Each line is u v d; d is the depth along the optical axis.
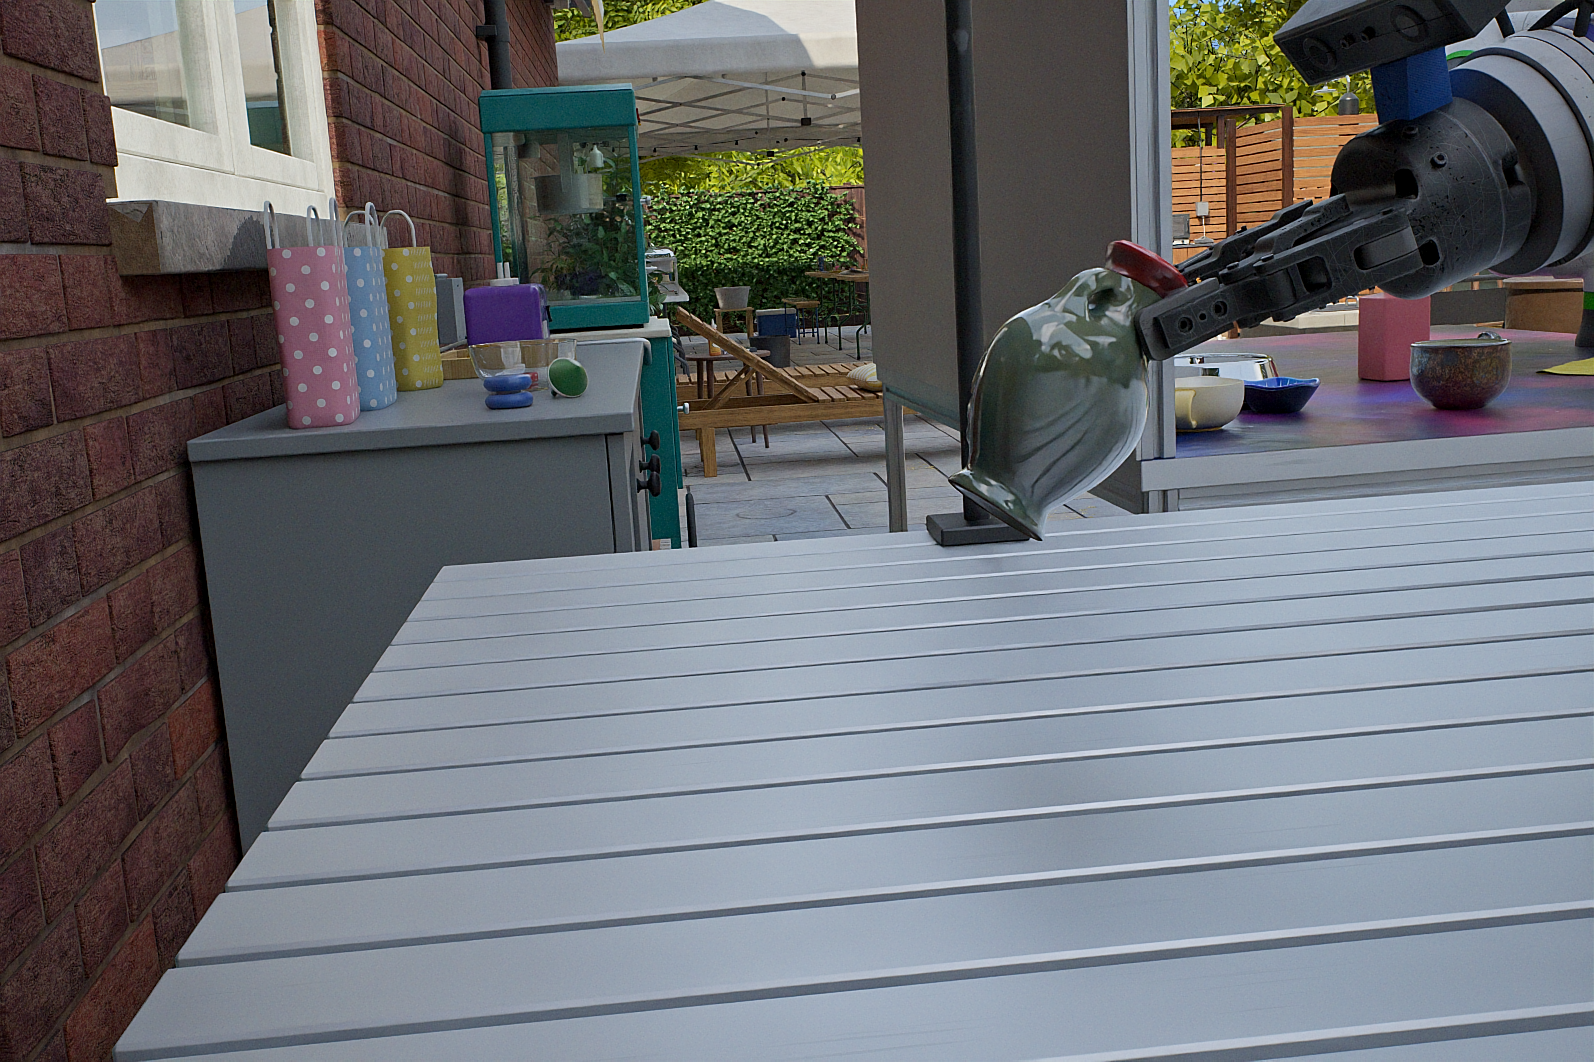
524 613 0.904
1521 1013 0.391
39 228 1.301
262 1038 0.418
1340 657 0.714
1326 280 0.642
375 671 0.798
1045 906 0.468
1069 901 0.470
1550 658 0.693
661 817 0.561
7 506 1.202
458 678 0.768
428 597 0.964
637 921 0.482
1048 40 1.904
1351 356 2.839
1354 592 0.842
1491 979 0.408
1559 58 0.640
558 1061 0.394
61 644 1.283
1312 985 0.410
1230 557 0.949
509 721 0.695
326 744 0.673
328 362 1.663
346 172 2.676
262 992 0.442
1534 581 0.837
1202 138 44.258
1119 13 1.646
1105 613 0.830
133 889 1.405
